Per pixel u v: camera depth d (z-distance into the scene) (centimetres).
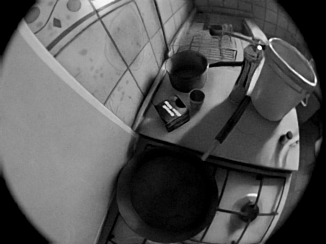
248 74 22.0
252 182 23.6
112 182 27.4
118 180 27.0
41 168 11.2
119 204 24.1
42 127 11.5
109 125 24.0
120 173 30.2
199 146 30.3
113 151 26.4
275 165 20.5
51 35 10.7
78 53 16.5
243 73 23.0
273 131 24.9
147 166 31.0
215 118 32.7
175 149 28.2
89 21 15.7
